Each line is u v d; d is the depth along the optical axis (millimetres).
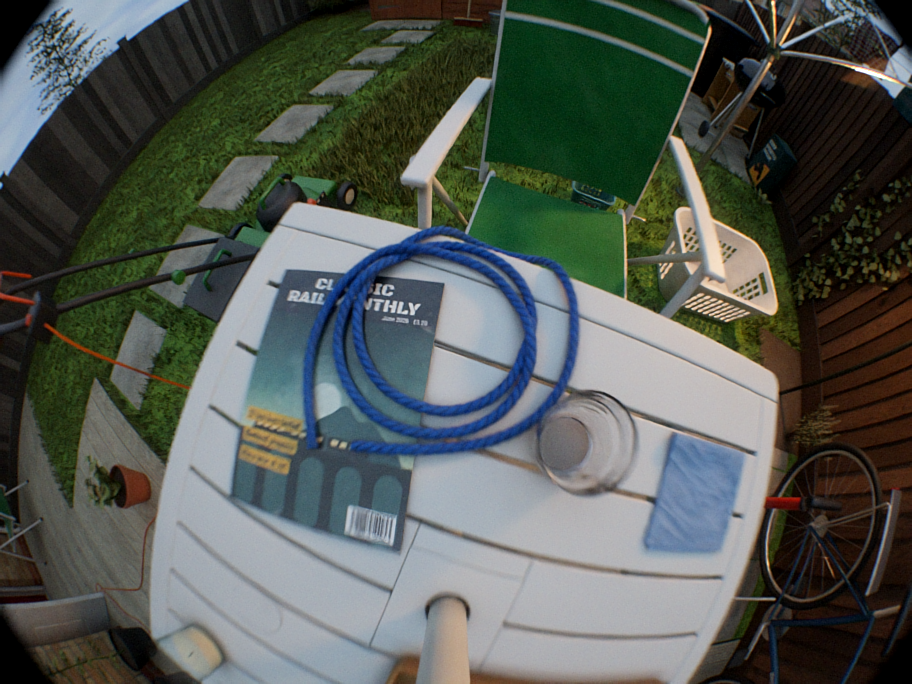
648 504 280
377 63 1833
